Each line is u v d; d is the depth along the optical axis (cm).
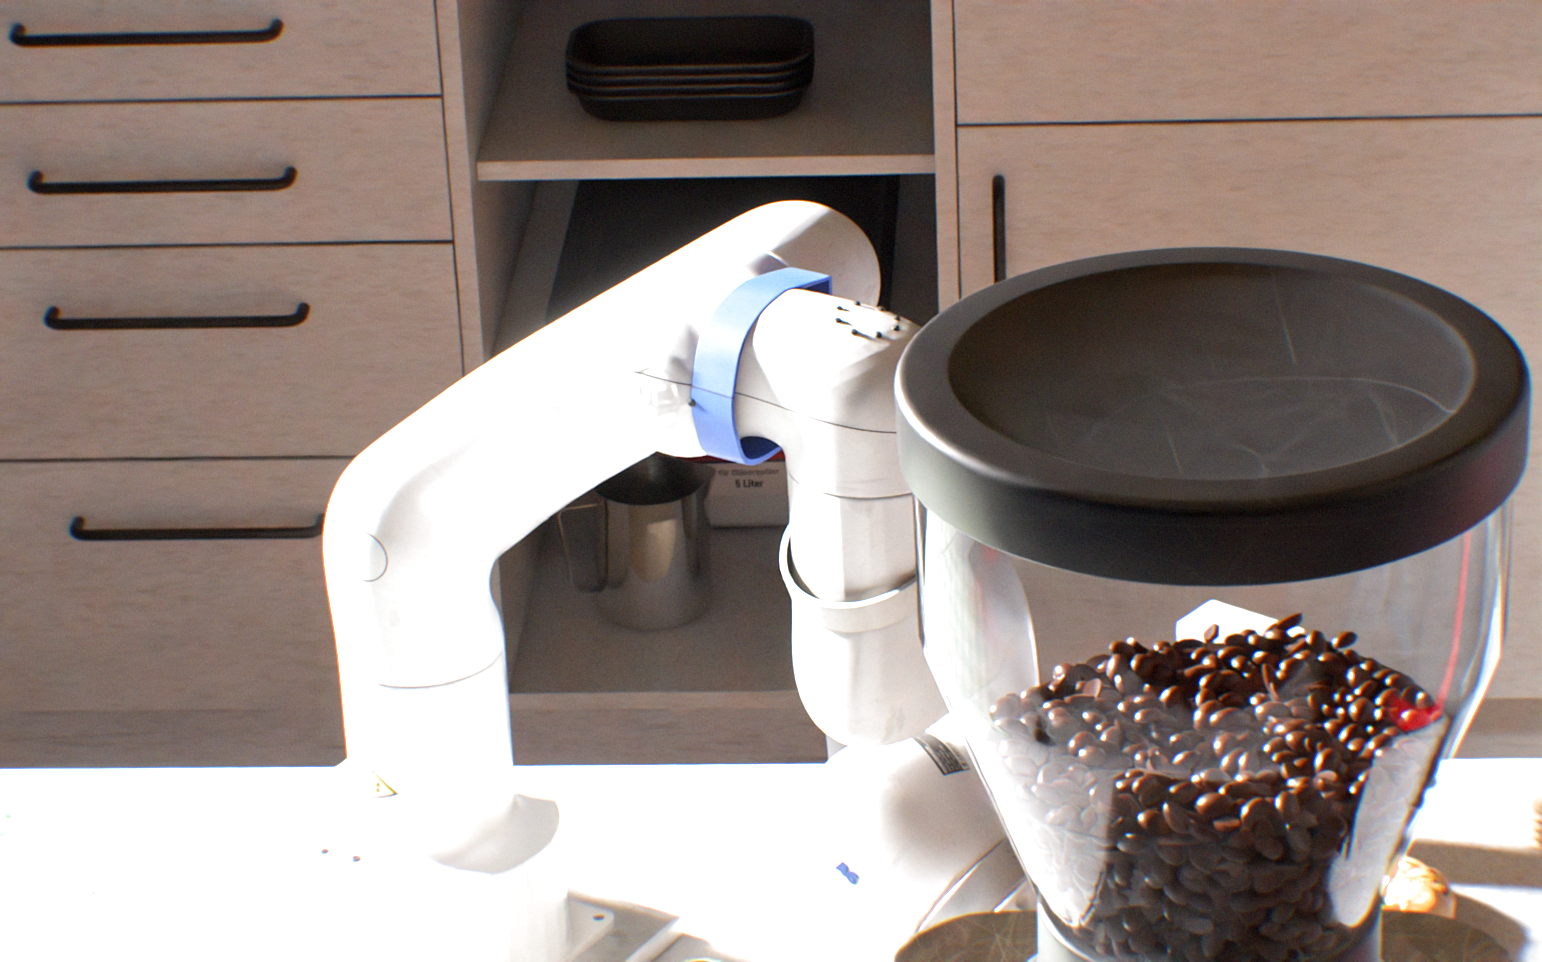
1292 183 383.1
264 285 392.9
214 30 382.6
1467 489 122.3
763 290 197.3
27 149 388.5
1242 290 132.8
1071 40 378.6
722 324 195.9
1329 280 133.0
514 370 217.7
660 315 196.9
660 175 390.6
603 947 223.1
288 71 383.9
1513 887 227.2
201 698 411.5
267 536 399.9
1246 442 123.3
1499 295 386.5
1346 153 381.6
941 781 204.3
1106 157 383.0
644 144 393.2
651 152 391.4
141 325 391.5
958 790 204.5
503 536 213.3
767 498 436.0
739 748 416.2
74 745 420.2
